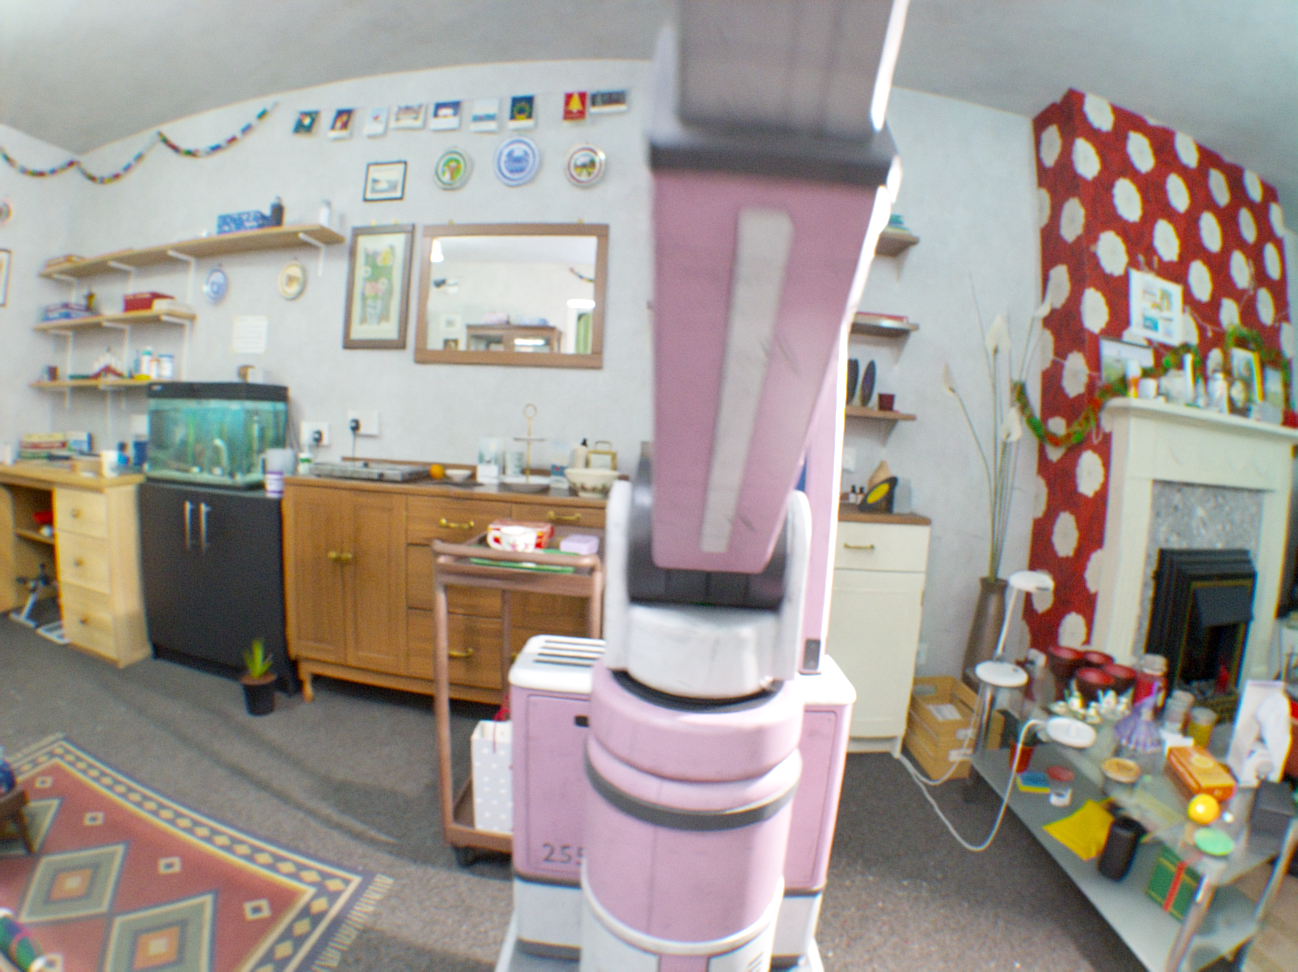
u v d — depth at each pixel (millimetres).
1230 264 1829
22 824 820
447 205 2316
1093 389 1911
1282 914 694
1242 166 1783
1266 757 773
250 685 1854
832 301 271
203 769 1482
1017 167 2183
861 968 1048
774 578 521
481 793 1303
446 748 1267
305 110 2321
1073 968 904
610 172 2277
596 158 2262
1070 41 1575
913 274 2239
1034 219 2192
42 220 2214
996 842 1424
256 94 2287
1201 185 1818
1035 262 2204
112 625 1909
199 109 2303
